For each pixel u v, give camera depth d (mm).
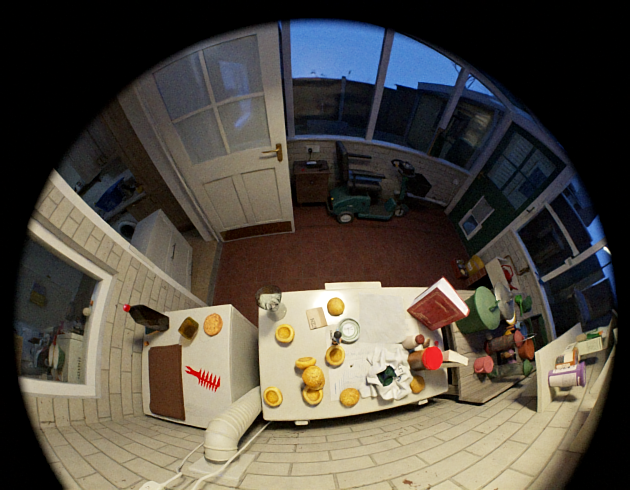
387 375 633
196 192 1084
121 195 1010
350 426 706
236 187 1165
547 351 244
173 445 388
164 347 660
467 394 608
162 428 504
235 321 784
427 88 1188
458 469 210
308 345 700
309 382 575
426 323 707
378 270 1765
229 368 669
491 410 401
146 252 953
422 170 1526
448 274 1800
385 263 1793
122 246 513
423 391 649
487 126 833
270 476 323
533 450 114
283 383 658
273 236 1865
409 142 3072
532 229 1924
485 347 659
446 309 551
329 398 646
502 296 538
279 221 1676
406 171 1242
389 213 1866
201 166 862
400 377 644
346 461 391
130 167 694
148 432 418
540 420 173
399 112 2305
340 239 1864
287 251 1806
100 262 402
